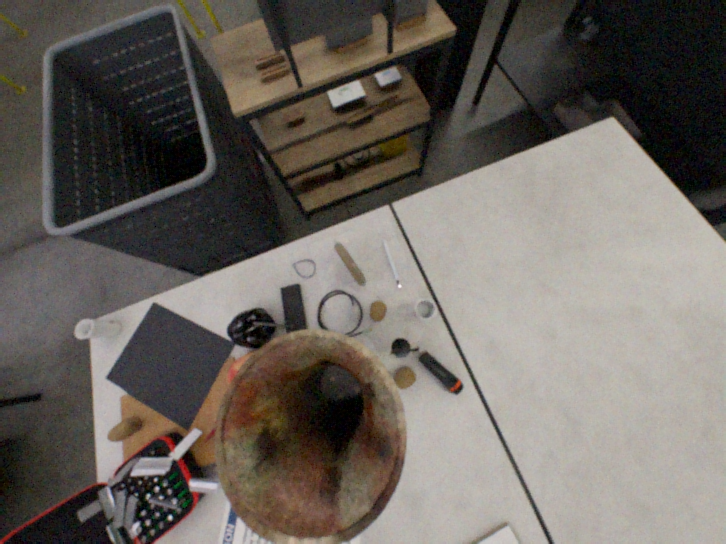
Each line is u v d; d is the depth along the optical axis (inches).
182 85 50.08
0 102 84.96
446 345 20.53
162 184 54.16
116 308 60.66
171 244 39.51
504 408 18.97
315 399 16.26
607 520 16.71
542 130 63.86
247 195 39.34
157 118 53.81
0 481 52.28
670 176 44.53
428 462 18.46
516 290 21.23
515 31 73.68
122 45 41.95
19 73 88.30
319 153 45.66
